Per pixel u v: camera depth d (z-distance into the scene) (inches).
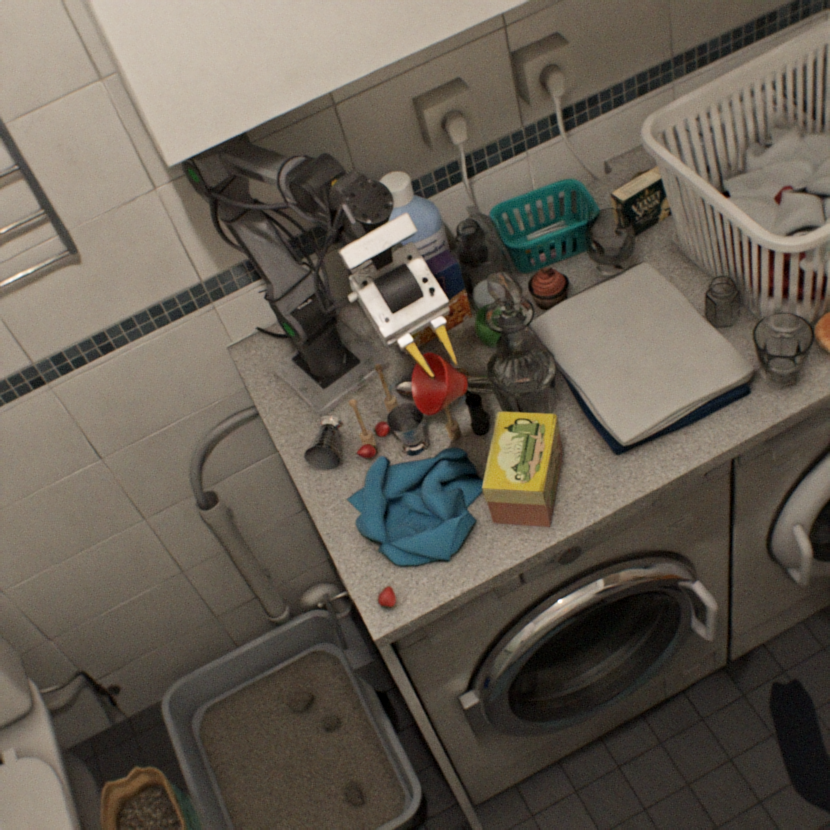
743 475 71.82
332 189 52.64
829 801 84.08
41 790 78.29
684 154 70.86
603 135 79.09
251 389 74.04
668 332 67.32
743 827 84.43
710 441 64.19
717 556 77.90
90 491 80.59
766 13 78.01
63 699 95.39
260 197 70.17
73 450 77.31
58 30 57.71
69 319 70.00
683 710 91.11
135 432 78.69
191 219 69.03
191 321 74.32
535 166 78.30
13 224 62.32
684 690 92.14
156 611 92.88
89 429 76.68
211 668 95.77
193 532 88.32
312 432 70.70
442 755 75.92
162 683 100.00
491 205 78.97
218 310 74.70
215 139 50.94
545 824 87.74
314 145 69.34
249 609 98.24
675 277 72.46
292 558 96.01
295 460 69.60
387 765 91.00
